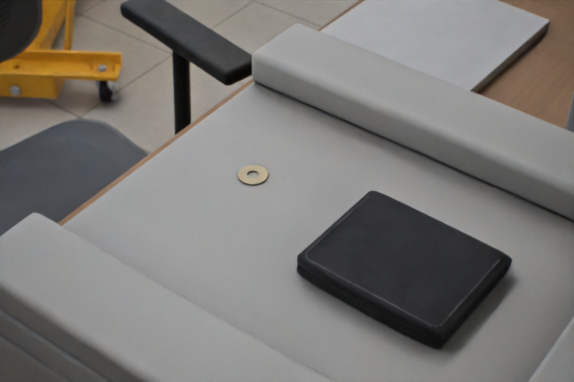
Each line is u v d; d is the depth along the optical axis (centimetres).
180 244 70.1
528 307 65.9
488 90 121.1
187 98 150.6
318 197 73.9
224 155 77.4
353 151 77.9
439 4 133.0
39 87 237.1
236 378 57.7
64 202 143.4
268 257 69.2
